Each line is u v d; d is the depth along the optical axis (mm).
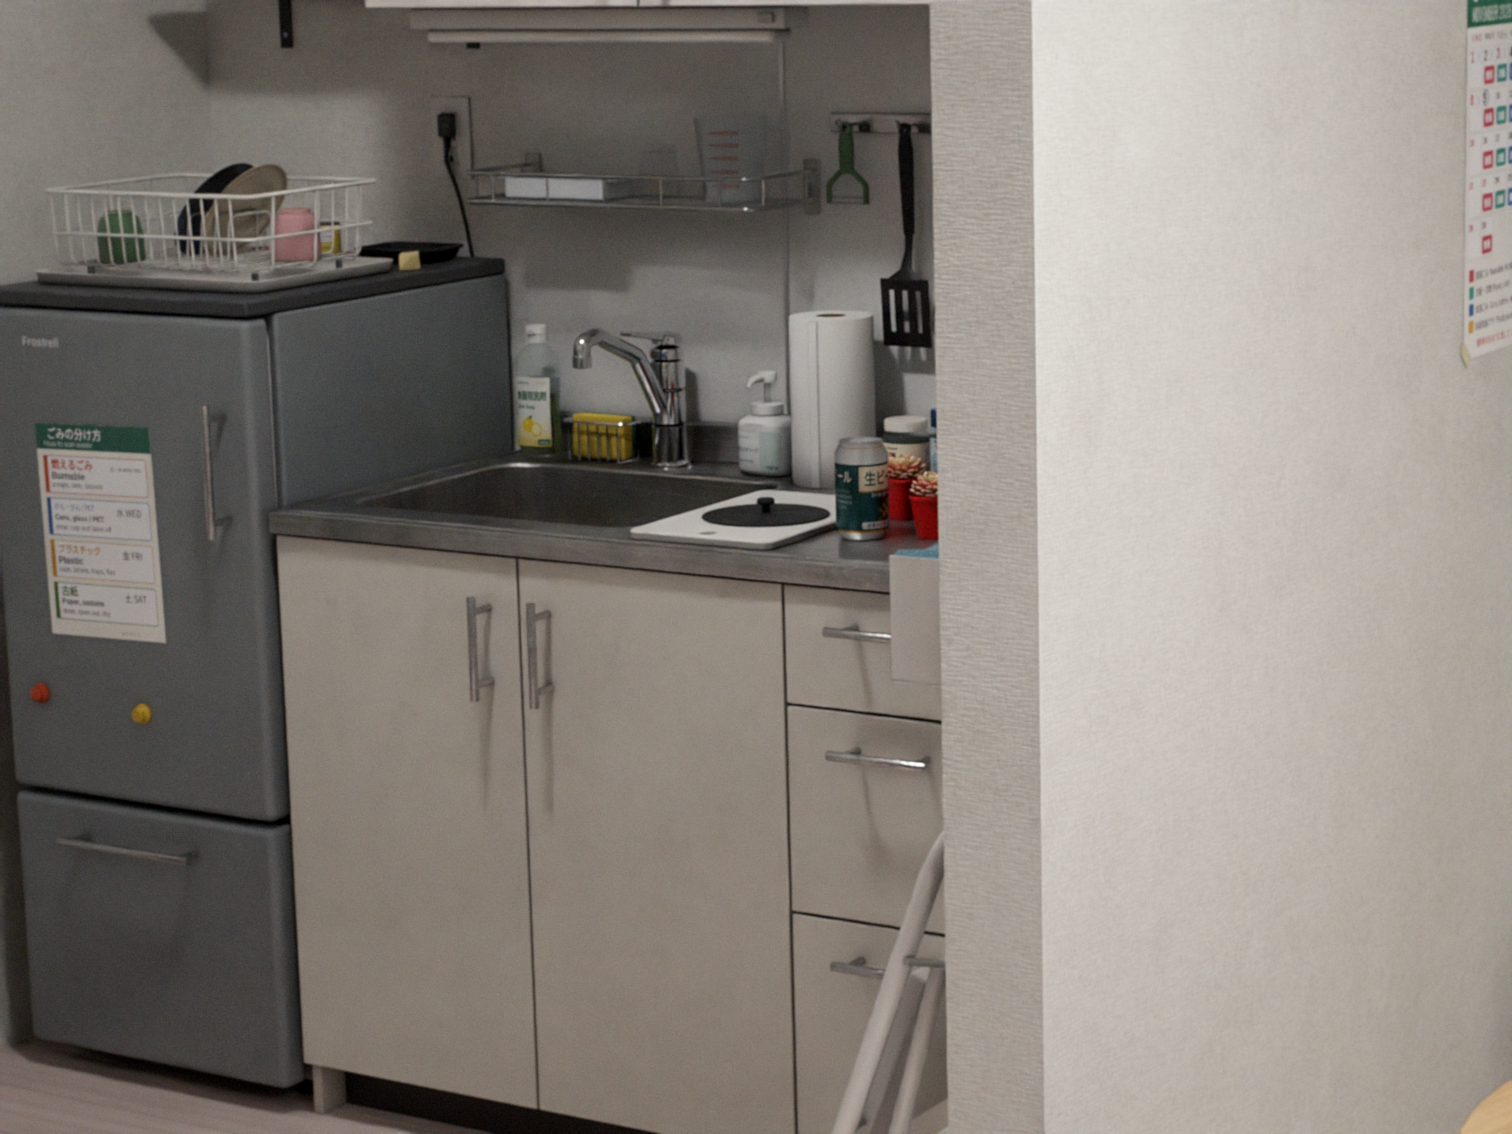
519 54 5054
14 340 4856
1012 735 3122
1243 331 3401
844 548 4298
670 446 4926
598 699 4445
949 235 3069
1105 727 3216
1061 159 3054
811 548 4304
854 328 4697
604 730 4448
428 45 5147
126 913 4931
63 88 5118
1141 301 3208
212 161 5404
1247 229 3390
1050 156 3037
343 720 4680
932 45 3045
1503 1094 2694
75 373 4805
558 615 4456
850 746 4251
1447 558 3905
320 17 5245
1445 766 3951
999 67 3014
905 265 4729
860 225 4797
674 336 4905
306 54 5272
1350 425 3643
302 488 4753
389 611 4604
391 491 4812
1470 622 3982
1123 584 3223
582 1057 4559
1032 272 3031
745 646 4309
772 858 4342
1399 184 3703
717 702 4346
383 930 4706
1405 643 3820
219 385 4669
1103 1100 3274
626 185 4917
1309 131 3496
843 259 4821
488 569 4504
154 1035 4943
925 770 4154
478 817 4584
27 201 5074
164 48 5293
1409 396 3773
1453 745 3967
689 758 4384
